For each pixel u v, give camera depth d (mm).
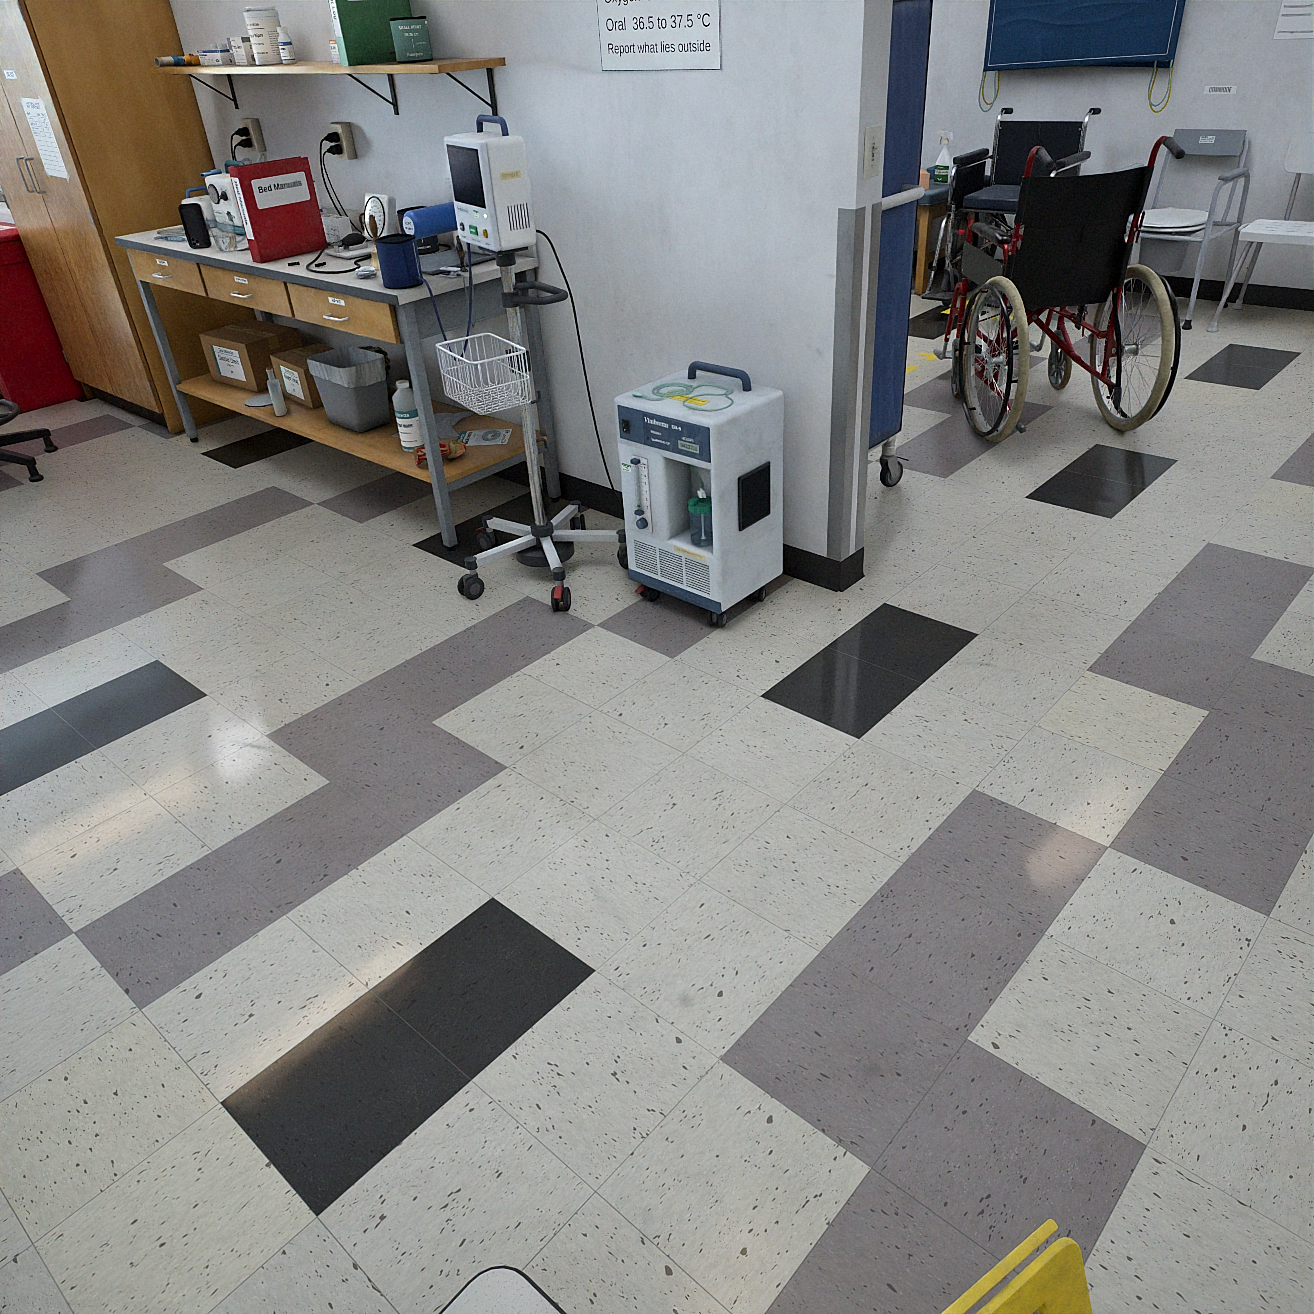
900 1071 1747
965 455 3966
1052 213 3703
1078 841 2181
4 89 4218
